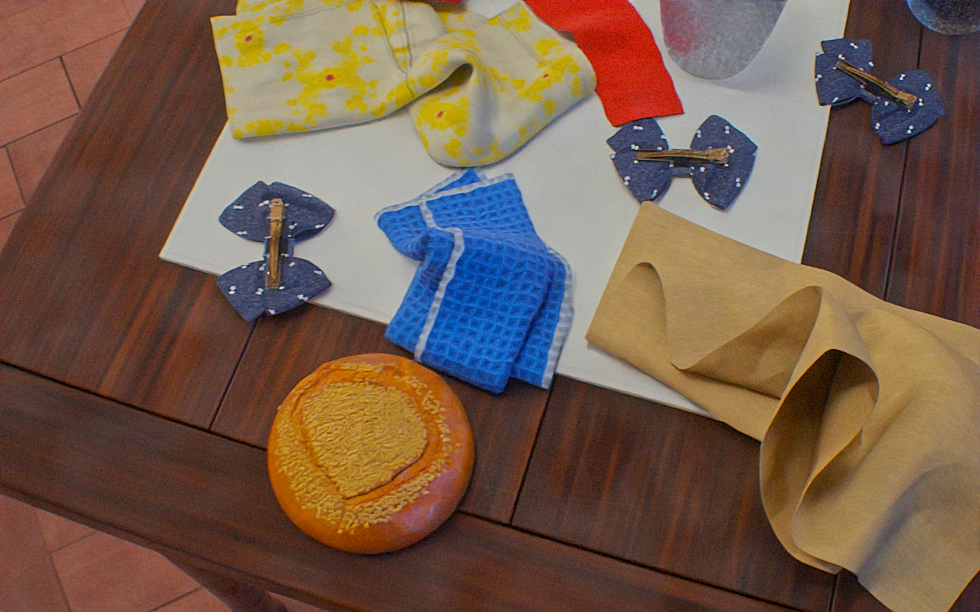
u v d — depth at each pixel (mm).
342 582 601
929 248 697
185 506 620
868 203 713
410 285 675
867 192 716
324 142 729
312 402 615
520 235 677
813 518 576
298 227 688
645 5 783
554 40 763
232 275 681
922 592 593
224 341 668
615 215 703
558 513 619
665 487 626
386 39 758
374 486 590
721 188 706
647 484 627
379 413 605
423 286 661
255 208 703
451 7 779
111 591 1336
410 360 643
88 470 630
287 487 601
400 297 676
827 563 562
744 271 680
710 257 684
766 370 622
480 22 771
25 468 630
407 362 641
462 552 609
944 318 674
